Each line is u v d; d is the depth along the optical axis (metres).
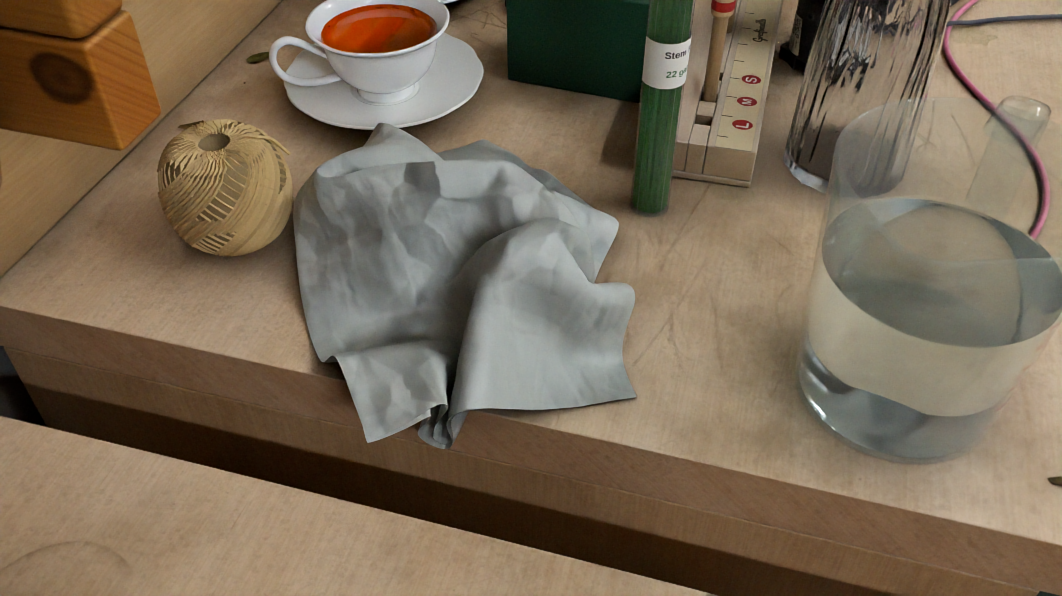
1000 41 0.792
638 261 0.600
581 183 0.659
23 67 0.293
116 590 0.440
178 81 0.724
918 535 0.479
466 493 0.570
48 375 0.614
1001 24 0.813
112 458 0.493
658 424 0.506
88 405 0.625
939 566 0.491
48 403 0.638
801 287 0.582
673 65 0.554
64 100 0.298
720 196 0.647
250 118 0.719
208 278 0.591
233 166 0.563
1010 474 0.483
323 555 0.451
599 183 0.659
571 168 0.671
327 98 0.719
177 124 0.713
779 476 0.482
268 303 0.575
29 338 0.590
